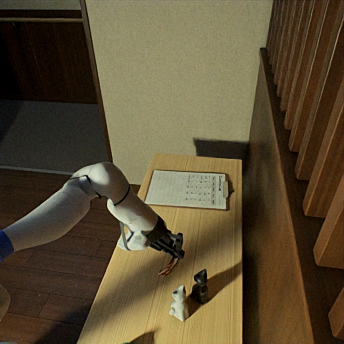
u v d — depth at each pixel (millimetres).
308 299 410
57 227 533
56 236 540
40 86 3215
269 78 1073
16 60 3083
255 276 953
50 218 527
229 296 836
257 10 1307
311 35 640
